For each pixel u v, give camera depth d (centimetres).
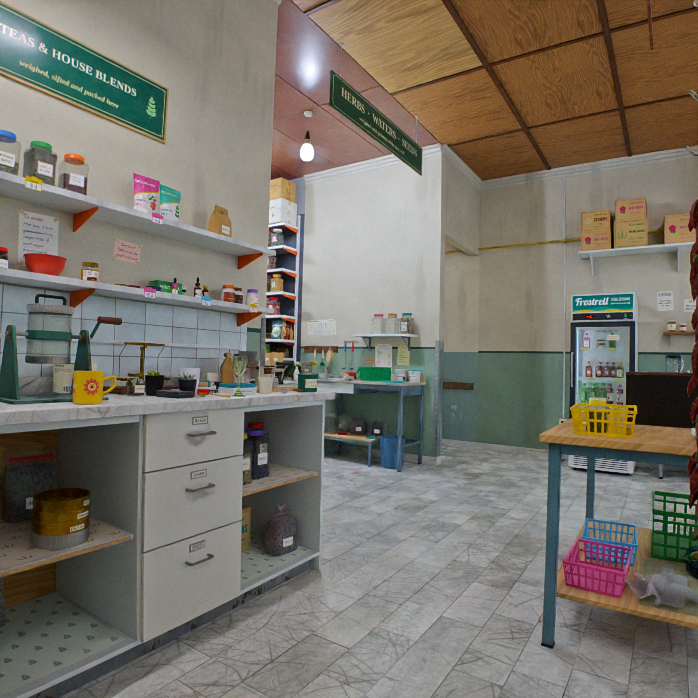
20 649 146.2
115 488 164.9
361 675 157.9
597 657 168.0
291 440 252.9
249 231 278.8
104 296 206.4
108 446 168.1
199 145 248.0
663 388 207.5
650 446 157.7
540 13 310.0
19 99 175.7
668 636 180.6
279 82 403.2
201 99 248.4
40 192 168.1
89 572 173.0
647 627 187.8
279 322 596.5
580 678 156.2
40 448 183.1
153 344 207.8
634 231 494.3
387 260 544.6
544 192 573.2
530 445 571.3
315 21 326.6
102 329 204.7
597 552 202.9
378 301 548.9
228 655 166.7
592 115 436.8
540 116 445.9
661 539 232.9
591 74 375.1
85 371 150.5
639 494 395.6
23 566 129.2
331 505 353.7
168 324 232.6
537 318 572.8
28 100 178.4
